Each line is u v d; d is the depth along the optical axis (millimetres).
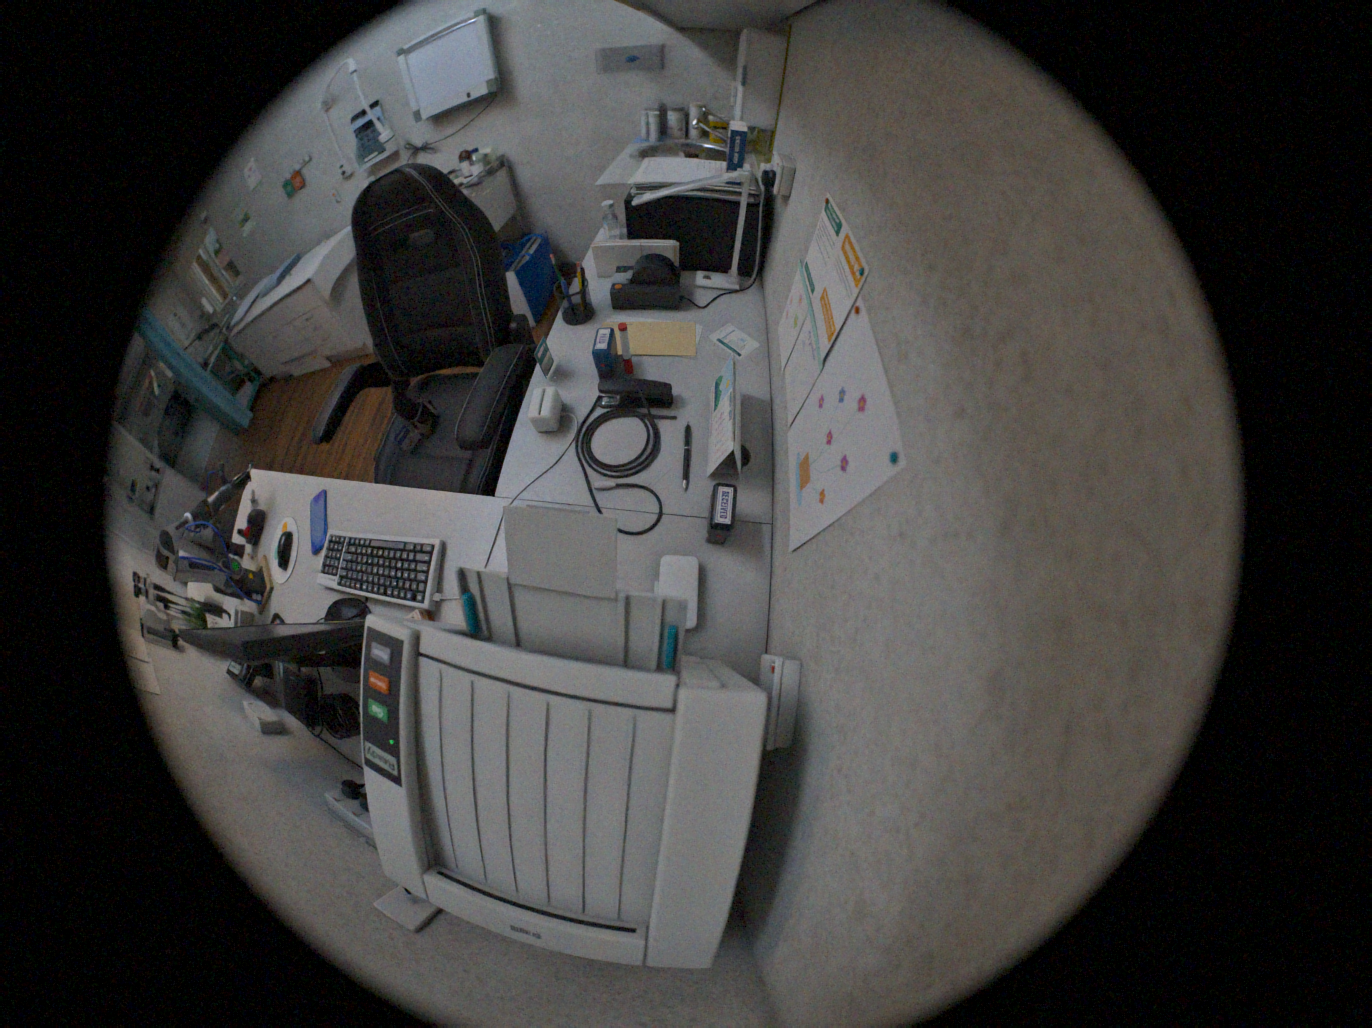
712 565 595
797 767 320
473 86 554
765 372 729
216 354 954
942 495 180
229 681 305
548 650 361
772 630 536
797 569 458
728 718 240
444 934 124
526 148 1039
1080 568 73
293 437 1553
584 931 158
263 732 274
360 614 532
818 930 131
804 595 418
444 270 647
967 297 139
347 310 1382
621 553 600
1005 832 57
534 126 921
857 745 220
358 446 1503
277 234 810
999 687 106
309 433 1554
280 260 1051
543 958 148
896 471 238
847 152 245
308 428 1569
